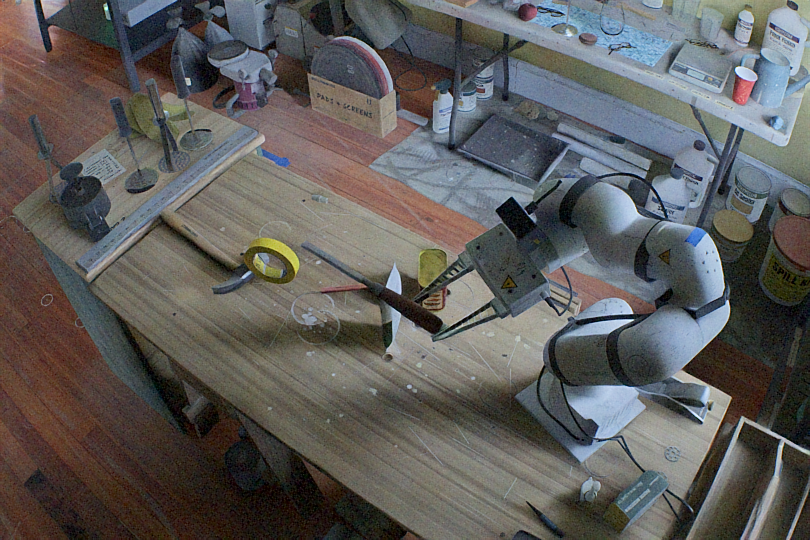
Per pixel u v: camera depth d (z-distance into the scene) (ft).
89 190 5.176
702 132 9.132
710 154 9.202
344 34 10.628
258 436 5.432
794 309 7.814
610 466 3.837
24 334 7.756
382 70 9.415
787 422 5.279
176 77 5.284
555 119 10.235
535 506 3.696
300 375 4.292
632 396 3.828
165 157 5.490
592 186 3.042
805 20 6.486
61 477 6.504
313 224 5.159
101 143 5.945
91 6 12.215
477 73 9.369
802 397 5.430
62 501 6.317
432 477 3.831
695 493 4.224
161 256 4.979
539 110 10.433
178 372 5.326
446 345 4.427
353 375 4.289
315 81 10.046
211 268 4.890
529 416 4.076
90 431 6.896
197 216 5.248
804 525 4.566
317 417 4.095
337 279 4.802
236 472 6.220
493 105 10.518
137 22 11.391
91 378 7.349
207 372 4.309
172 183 5.459
